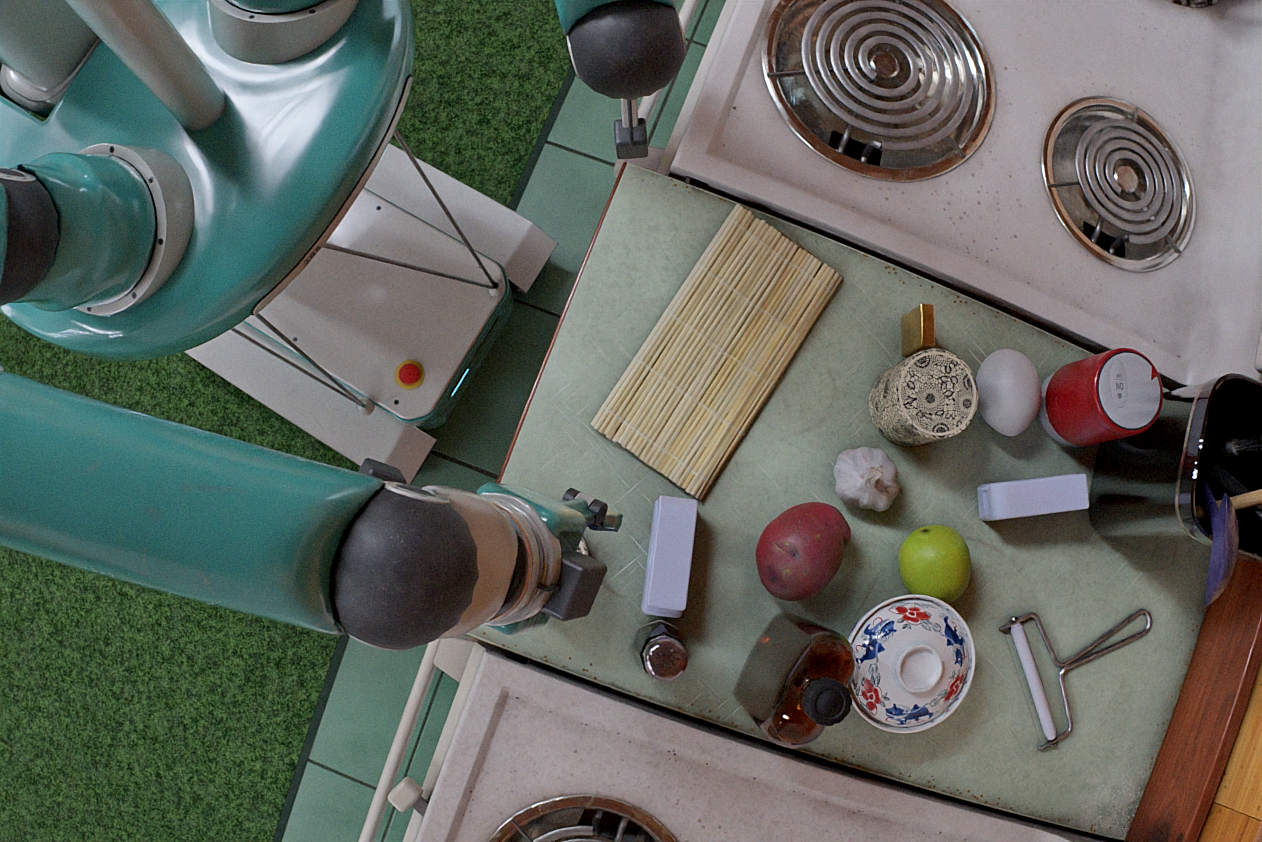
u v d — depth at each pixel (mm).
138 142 806
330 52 823
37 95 823
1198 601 867
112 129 808
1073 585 862
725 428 850
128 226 719
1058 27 916
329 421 1584
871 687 770
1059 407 825
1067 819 839
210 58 818
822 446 865
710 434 851
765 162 882
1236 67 916
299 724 1680
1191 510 685
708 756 820
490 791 814
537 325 1781
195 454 360
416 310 1545
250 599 367
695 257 877
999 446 872
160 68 688
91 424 343
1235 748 756
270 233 812
